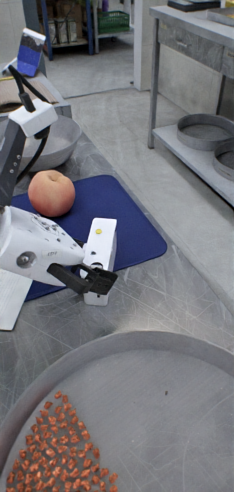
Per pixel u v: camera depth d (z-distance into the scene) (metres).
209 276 1.675
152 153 2.543
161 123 2.908
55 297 0.509
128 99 3.293
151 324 0.474
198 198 2.136
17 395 0.406
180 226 1.945
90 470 0.350
